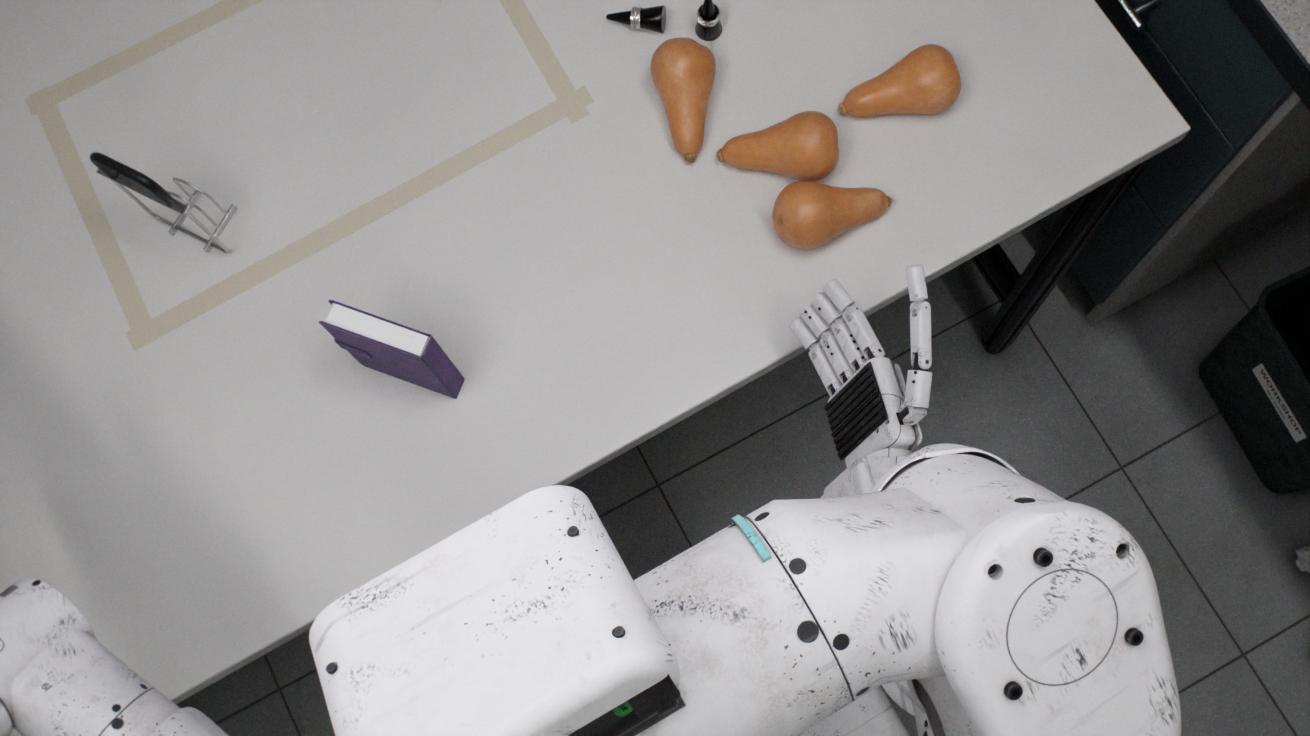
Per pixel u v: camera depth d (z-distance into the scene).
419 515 1.198
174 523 1.202
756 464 2.016
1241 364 1.871
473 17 1.344
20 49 1.346
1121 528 0.575
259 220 1.286
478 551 0.493
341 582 1.183
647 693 0.466
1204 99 1.439
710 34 1.321
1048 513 0.561
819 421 2.033
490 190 1.289
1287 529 1.969
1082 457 2.007
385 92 1.322
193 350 1.249
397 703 0.456
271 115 1.318
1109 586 0.570
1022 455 2.010
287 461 1.216
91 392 1.239
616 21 1.329
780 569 0.571
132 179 1.117
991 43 1.322
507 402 1.227
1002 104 1.303
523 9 1.345
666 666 0.453
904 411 1.053
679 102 1.261
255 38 1.343
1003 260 1.870
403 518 1.198
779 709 0.566
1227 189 1.572
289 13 1.351
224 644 1.169
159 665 1.165
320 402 1.231
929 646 0.577
